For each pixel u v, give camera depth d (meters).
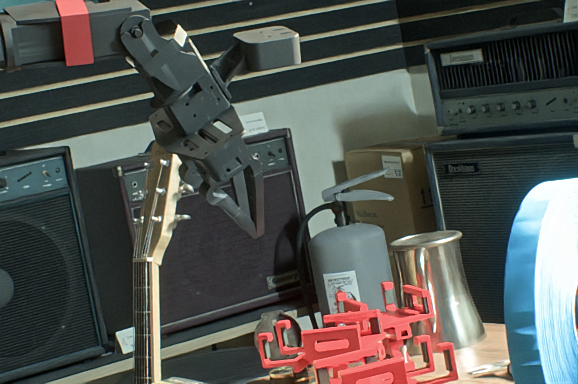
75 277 4.219
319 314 5.133
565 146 4.247
